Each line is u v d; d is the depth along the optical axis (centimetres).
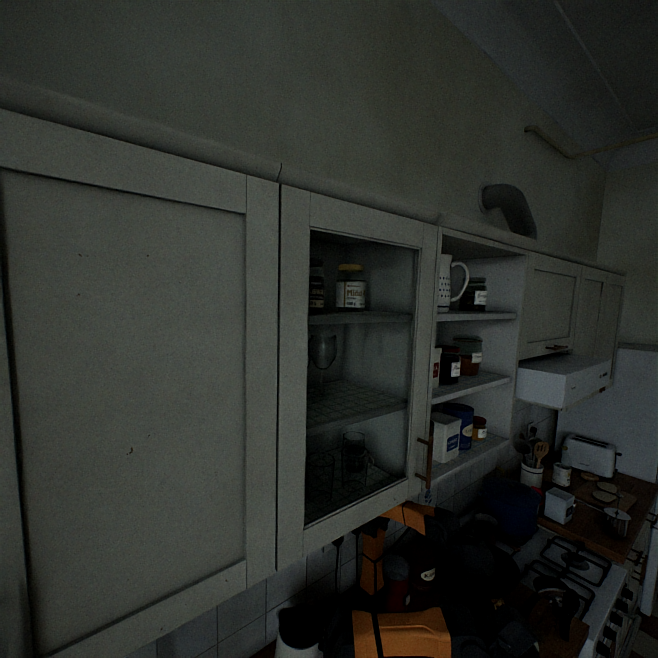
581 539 155.4
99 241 41.2
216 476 54.1
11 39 56.4
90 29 62.6
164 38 70.0
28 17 57.4
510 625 62.9
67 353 40.4
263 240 53.9
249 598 97.4
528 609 112.4
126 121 40.8
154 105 70.2
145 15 67.6
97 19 63.0
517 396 122.1
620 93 195.7
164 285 46.3
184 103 73.7
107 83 65.0
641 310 254.5
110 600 46.3
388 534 136.1
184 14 71.9
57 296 39.3
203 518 53.4
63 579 42.6
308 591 111.8
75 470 42.2
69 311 40.1
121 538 46.3
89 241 40.6
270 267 55.2
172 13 70.5
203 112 76.3
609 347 204.5
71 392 41.1
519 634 62.4
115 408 44.2
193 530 52.6
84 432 42.3
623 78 182.8
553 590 108.2
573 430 235.7
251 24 80.9
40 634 41.7
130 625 47.5
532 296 124.4
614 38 155.7
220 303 51.4
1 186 35.4
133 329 44.5
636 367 208.2
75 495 42.5
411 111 118.9
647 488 198.2
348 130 102.5
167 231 45.8
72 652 43.4
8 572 38.5
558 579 132.4
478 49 140.2
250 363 54.8
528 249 115.1
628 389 211.7
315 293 71.5
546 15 142.9
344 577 122.2
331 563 117.2
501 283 122.5
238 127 81.6
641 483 203.7
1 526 37.7
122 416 44.8
